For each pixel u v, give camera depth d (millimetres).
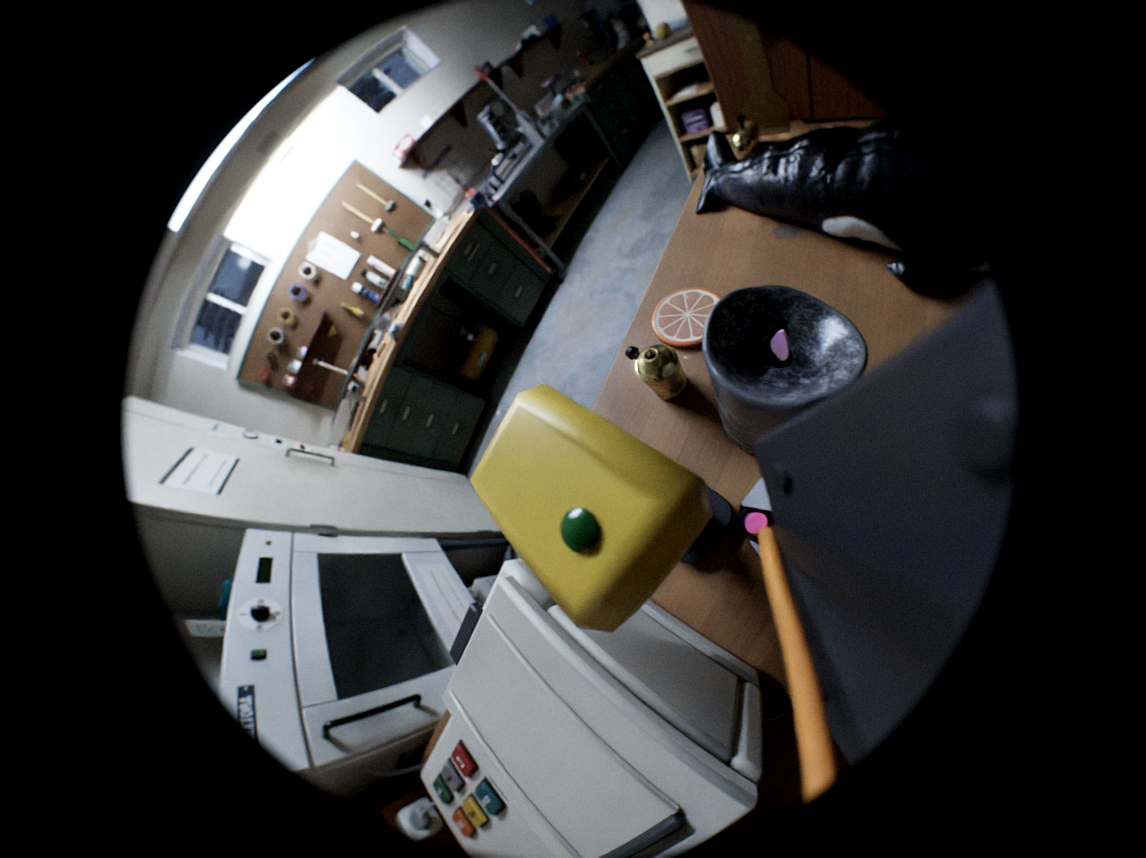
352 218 1269
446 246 1393
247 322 1040
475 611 153
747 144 231
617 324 1539
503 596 138
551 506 87
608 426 92
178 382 801
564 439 92
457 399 1794
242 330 1031
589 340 1636
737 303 114
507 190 1464
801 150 134
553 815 72
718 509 179
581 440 87
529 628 121
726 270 237
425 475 1570
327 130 890
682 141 1260
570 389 1609
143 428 395
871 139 91
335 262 1292
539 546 85
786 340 95
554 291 2031
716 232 255
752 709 90
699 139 1263
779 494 54
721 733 74
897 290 134
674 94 1005
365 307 1550
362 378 1588
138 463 317
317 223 1117
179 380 804
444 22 859
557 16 1251
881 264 143
